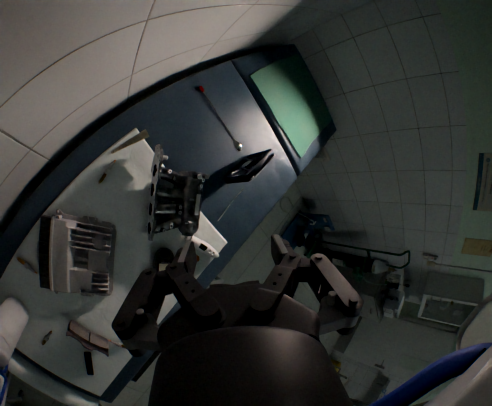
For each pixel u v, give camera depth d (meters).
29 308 0.230
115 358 0.398
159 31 0.249
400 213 1.396
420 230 1.357
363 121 1.093
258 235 1.687
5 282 0.183
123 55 0.243
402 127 0.950
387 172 1.238
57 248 0.295
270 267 1.806
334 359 2.921
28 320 0.218
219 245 0.664
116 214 0.436
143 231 0.491
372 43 0.706
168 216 0.541
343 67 0.908
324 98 1.139
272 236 0.176
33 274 0.257
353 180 1.491
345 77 0.950
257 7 0.353
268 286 0.103
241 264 1.583
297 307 0.095
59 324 0.292
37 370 0.196
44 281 0.260
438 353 1.865
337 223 2.008
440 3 0.329
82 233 0.361
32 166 0.247
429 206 1.165
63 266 0.304
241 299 0.101
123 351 0.421
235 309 0.094
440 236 1.243
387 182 1.294
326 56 0.911
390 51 0.682
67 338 0.301
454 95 0.612
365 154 1.258
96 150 0.384
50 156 0.305
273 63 0.770
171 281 0.116
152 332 0.079
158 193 0.472
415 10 0.437
